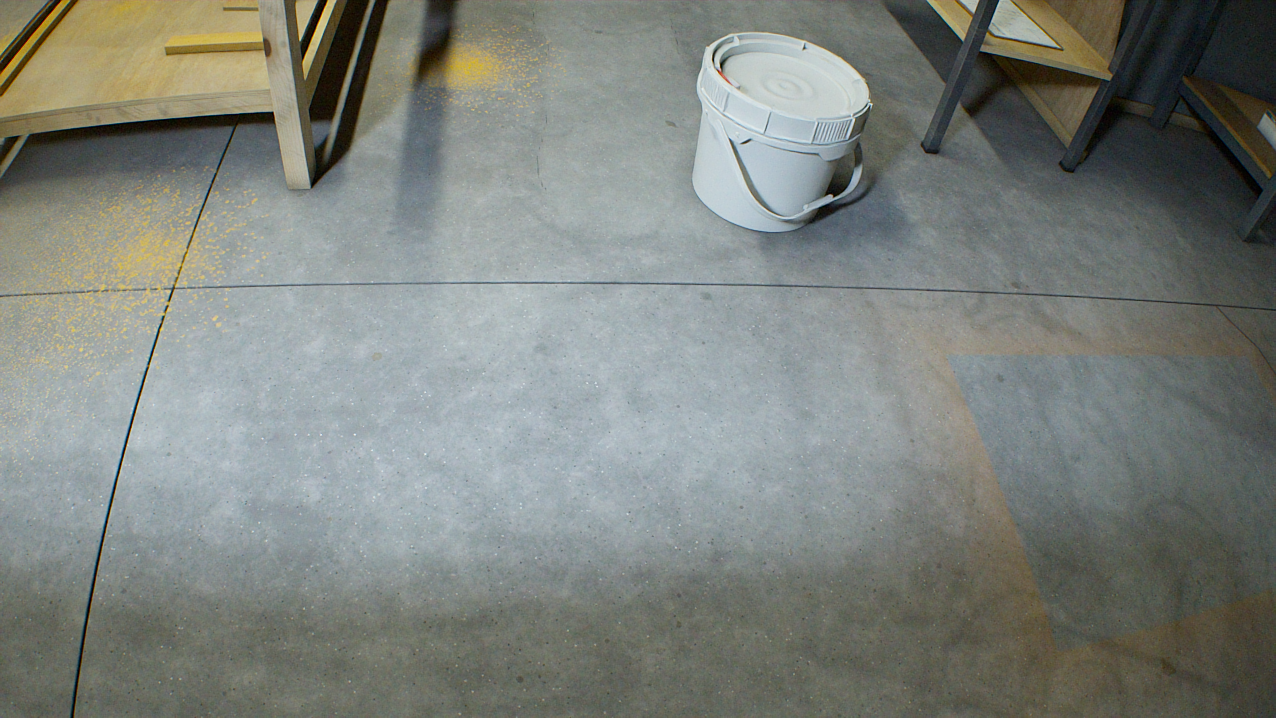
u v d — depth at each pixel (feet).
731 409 3.892
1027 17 5.449
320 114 5.115
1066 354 4.440
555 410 3.775
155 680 2.710
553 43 5.997
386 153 4.890
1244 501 3.855
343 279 4.162
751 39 4.634
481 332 4.029
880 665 3.114
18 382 3.479
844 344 4.257
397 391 3.742
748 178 4.488
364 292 4.118
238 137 4.889
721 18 6.637
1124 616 3.325
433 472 3.489
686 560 3.353
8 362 3.546
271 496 3.309
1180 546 3.613
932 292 4.625
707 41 6.305
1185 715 2.978
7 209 4.281
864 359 4.204
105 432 3.382
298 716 2.731
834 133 4.159
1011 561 3.486
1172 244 5.464
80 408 3.443
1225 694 3.044
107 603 2.869
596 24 6.285
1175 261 5.315
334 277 4.165
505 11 6.295
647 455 3.671
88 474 3.229
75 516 3.087
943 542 3.525
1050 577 3.444
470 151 4.978
